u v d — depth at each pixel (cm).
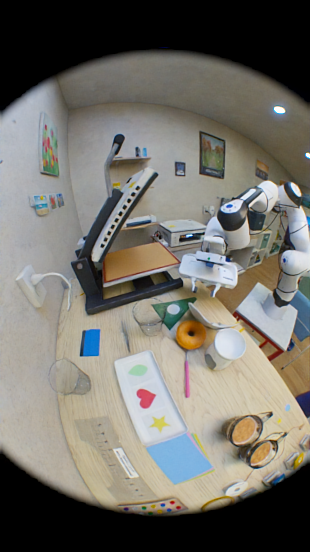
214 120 73.7
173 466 9.4
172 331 41.0
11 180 14.4
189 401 24.1
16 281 22.5
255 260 228.1
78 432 14.5
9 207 17.5
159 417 21.1
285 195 32.1
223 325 35.1
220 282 39.3
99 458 9.5
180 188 131.4
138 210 132.2
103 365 31.8
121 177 103.0
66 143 54.1
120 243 147.9
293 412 11.6
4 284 17.5
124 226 110.4
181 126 78.3
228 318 43.2
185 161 110.6
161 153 98.0
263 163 127.2
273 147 83.7
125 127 66.9
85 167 82.1
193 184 132.5
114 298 47.6
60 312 46.3
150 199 129.0
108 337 39.2
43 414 12.2
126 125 65.5
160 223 136.3
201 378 28.7
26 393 11.9
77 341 37.1
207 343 36.8
